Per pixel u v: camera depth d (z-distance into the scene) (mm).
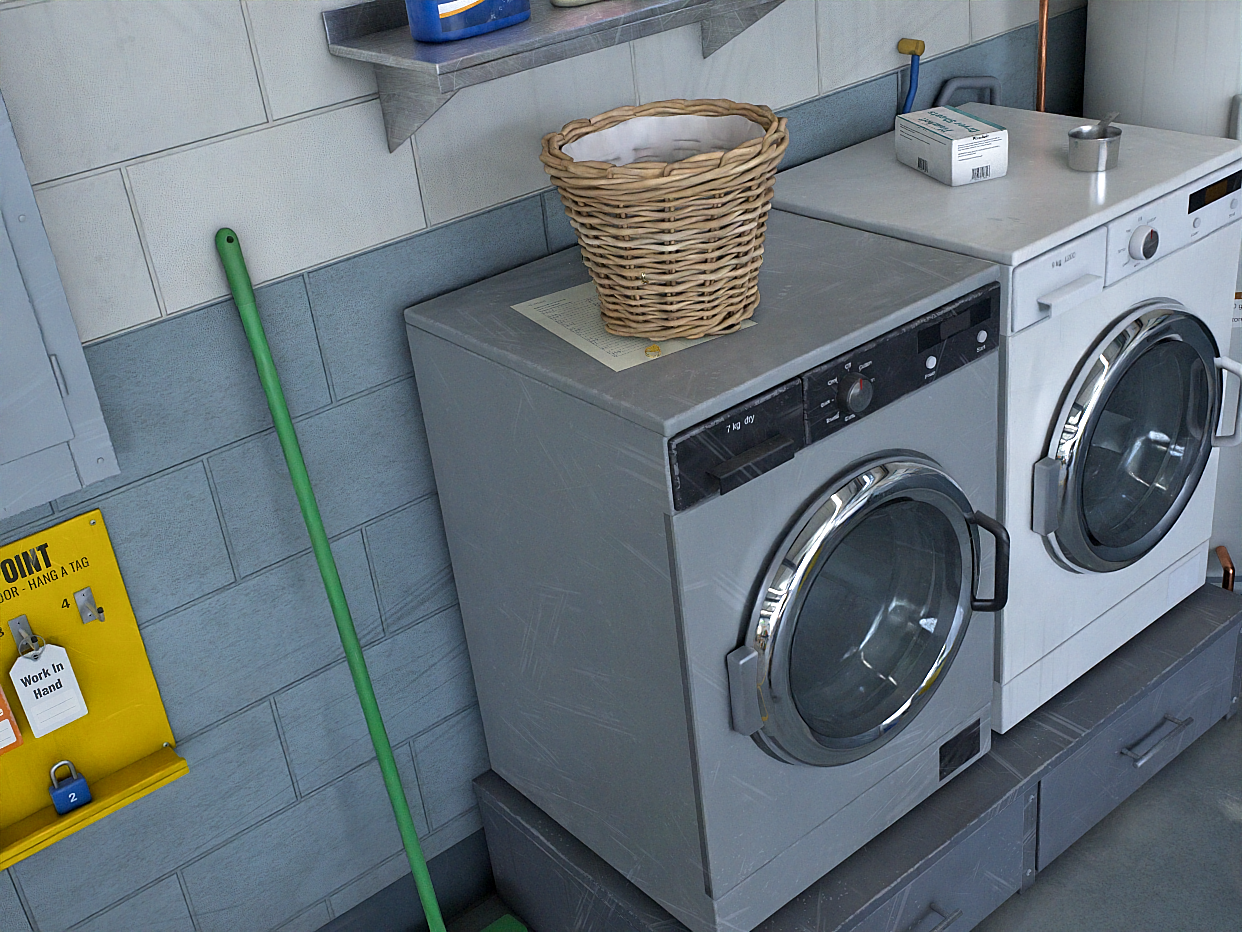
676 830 1941
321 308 1942
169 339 1817
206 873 2106
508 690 2206
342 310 1964
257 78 1786
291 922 2239
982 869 2252
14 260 1543
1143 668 2460
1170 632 2541
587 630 1924
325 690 2143
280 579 2032
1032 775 2255
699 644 1746
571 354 1789
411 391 2078
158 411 1837
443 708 2306
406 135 1882
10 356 1571
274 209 1854
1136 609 2488
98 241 1722
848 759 1950
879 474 1818
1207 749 2642
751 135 1795
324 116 1859
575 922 2268
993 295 1909
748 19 2128
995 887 2299
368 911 2335
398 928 2391
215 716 2033
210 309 1840
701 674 1766
